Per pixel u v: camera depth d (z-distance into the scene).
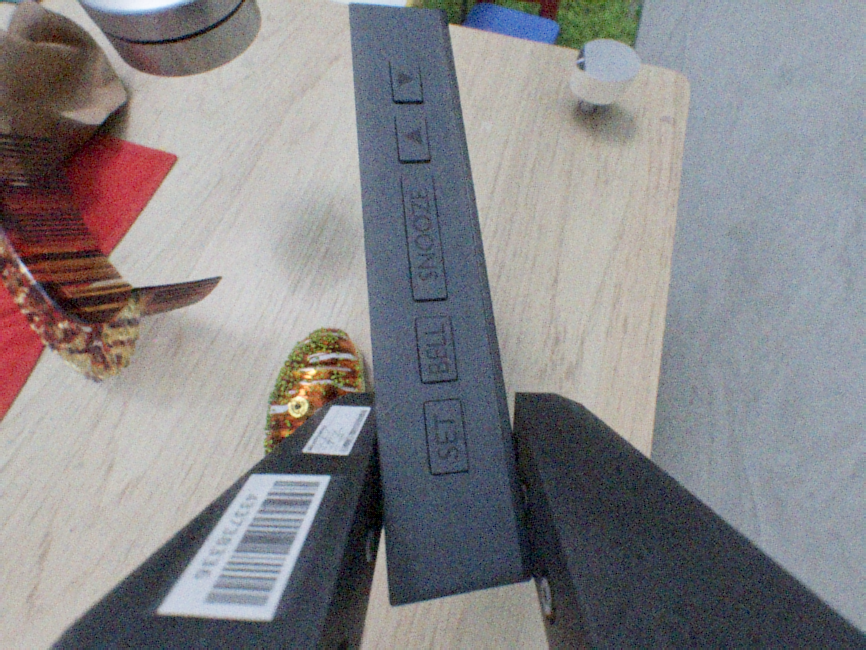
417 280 0.091
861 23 0.331
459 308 0.091
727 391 0.362
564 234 0.253
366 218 0.095
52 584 0.185
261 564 0.056
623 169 0.271
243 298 0.238
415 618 0.179
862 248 0.272
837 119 0.327
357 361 0.200
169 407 0.214
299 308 0.235
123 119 0.291
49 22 0.277
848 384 0.253
